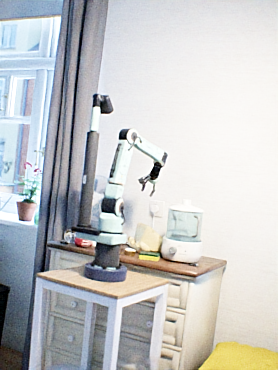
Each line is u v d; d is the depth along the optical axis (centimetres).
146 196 261.9
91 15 258.2
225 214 242.2
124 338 219.2
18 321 309.1
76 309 232.0
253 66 236.3
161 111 258.4
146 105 262.4
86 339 220.8
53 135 267.6
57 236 264.2
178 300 208.4
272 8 232.1
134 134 197.1
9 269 312.6
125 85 268.4
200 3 248.9
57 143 267.8
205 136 247.2
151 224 260.5
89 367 222.7
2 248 315.4
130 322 218.8
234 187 240.2
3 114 352.1
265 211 233.2
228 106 241.9
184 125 252.4
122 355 220.6
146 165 262.1
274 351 230.3
